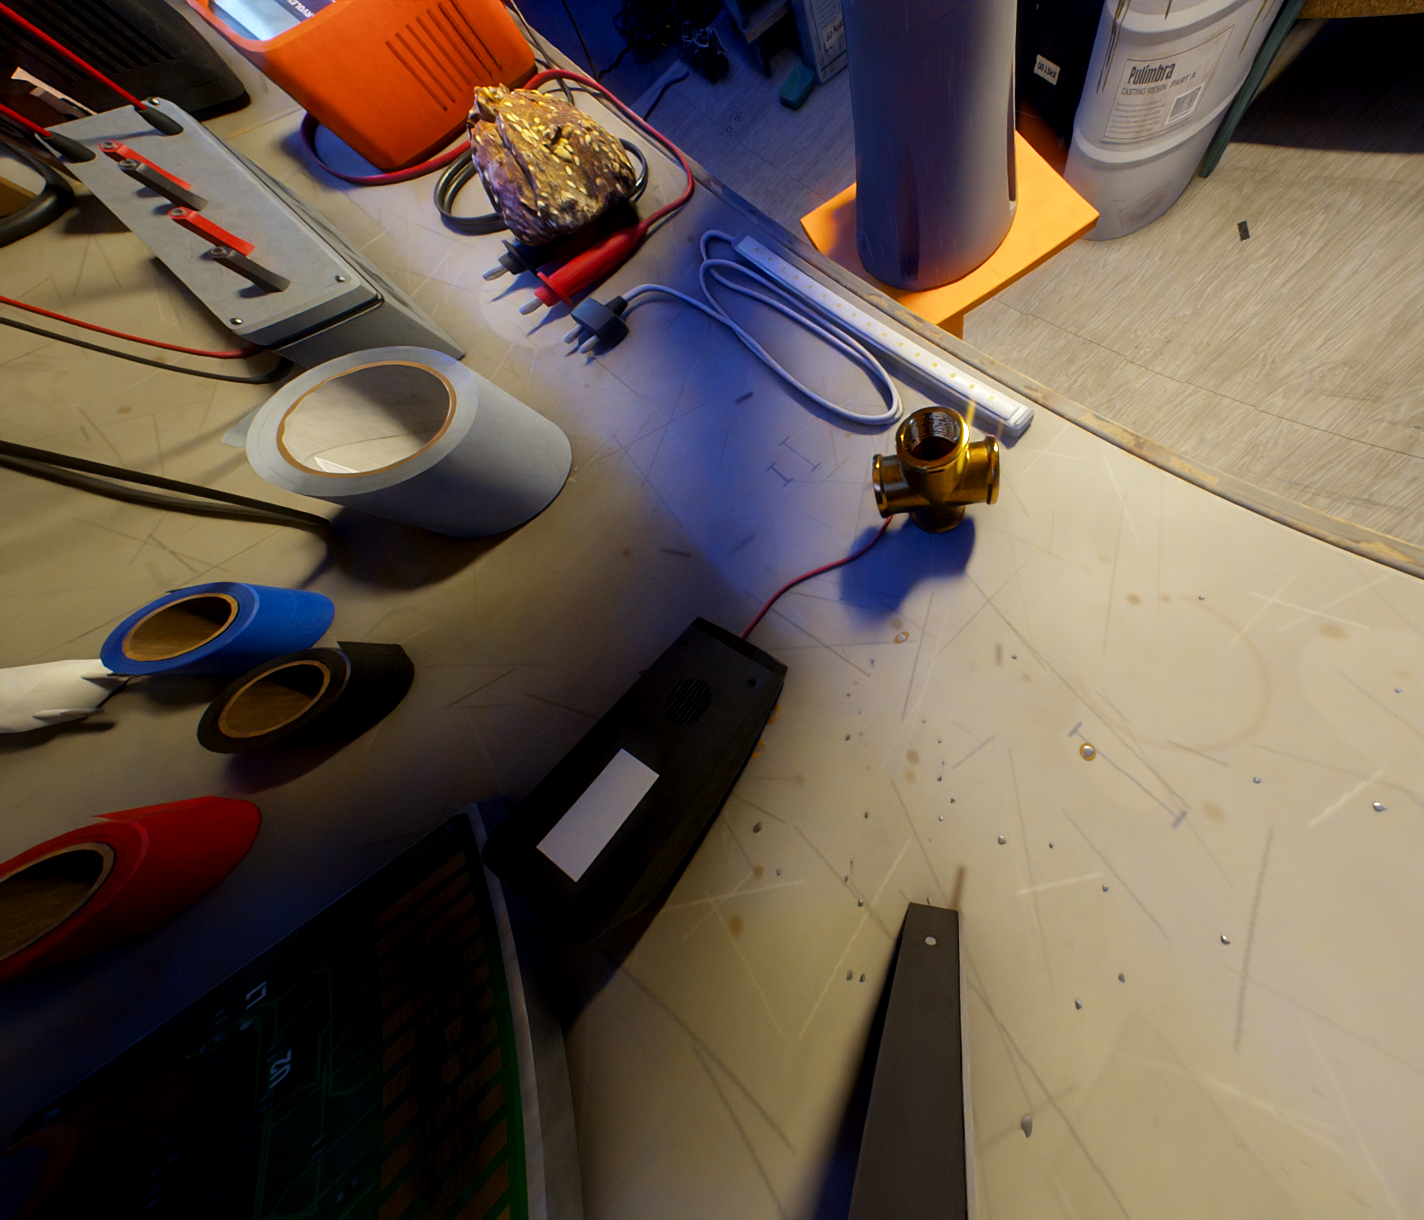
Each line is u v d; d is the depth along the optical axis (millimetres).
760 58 1859
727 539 239
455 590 258
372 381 261
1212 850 153
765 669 178
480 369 321
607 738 173
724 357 290
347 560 276
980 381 232
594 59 2112
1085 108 1180
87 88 418
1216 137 1335
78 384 348
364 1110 166
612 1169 160
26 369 355
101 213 406
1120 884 154
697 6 2032
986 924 157
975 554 207
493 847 160
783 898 172
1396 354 1030
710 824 187
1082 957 150
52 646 277
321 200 397
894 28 392
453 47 392
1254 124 1318
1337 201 1187
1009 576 199
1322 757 157
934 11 383
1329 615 171
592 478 273
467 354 328
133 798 240
